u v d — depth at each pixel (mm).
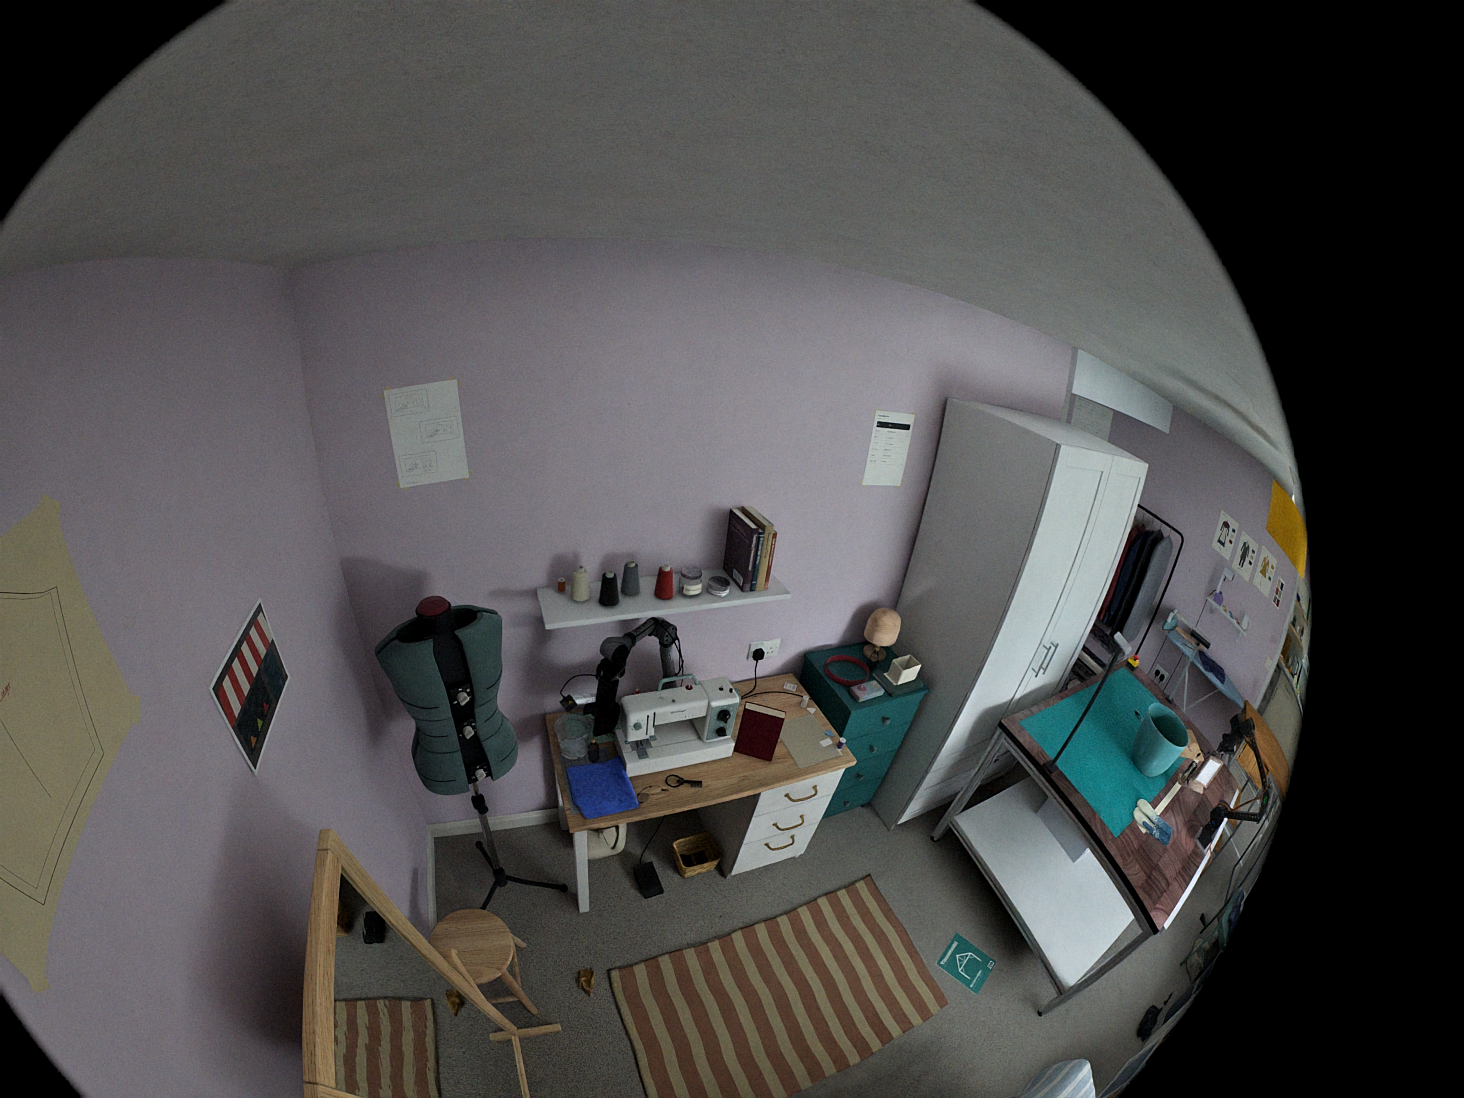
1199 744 1389
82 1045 161
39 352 279
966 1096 1057
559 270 1252
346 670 1502
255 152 269
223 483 799
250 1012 527
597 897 2112
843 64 177
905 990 1575
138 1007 299
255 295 870
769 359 1507
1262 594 1319
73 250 253
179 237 430
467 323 1279
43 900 230
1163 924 777
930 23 87
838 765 1791
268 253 768
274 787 876
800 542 1910
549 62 223
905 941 1771
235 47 95
